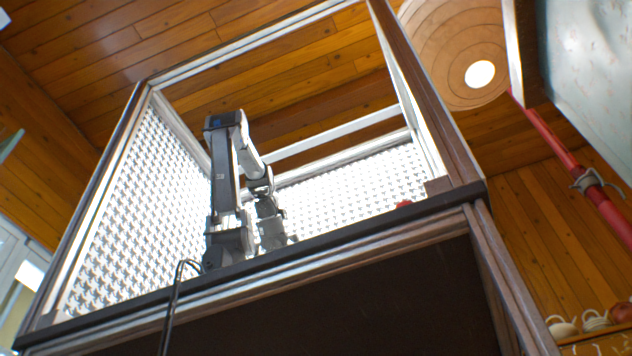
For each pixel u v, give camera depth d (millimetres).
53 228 2246
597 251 2490
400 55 957
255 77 2535
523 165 3110
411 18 1665
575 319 2143
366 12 2338
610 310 2158
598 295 2325
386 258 647
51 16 2243
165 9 2258
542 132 1799
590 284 2380
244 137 968
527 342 465
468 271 731
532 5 345
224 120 978
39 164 2296
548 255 2585
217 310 701
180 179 1560
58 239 2252
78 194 2490
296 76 2548
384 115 1688
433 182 665
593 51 279
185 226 1484
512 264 532
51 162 2379
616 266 2394
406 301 775
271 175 1257
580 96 320
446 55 1594
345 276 717
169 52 2405
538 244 2657
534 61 376
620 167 301
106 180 1121
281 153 1771
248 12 2296
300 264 671
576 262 2492
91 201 1050
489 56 1575
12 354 1852
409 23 1671
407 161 1644
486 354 920
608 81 274
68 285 900
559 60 334
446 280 743
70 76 2455
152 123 1509
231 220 1751
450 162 677
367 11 2335
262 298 740
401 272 720
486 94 1692
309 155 2923
